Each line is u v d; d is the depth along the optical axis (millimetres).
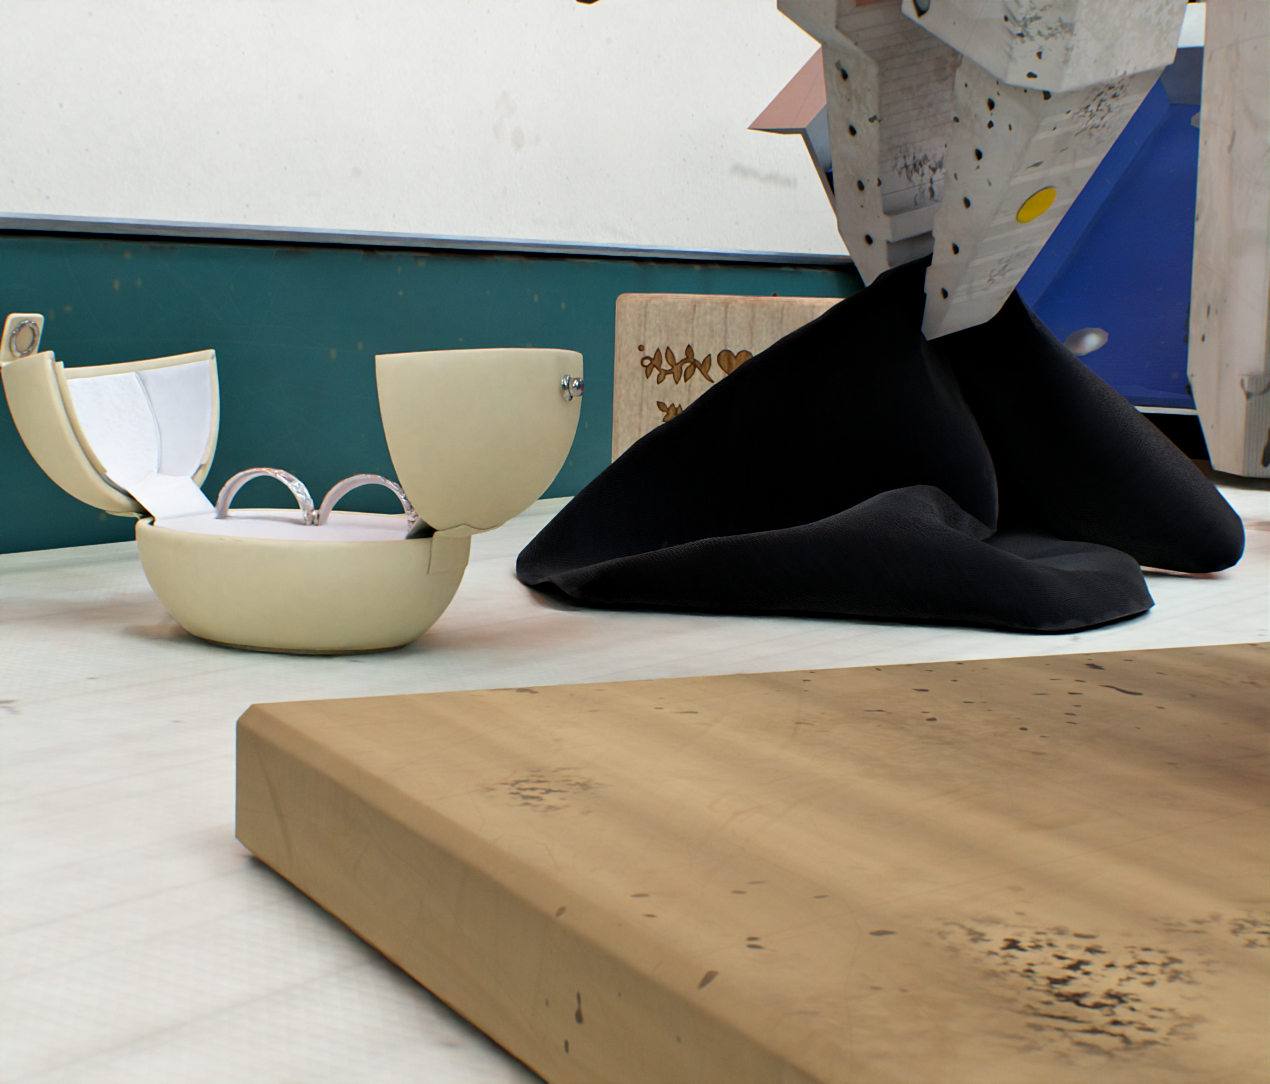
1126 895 150
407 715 205
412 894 169
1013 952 137
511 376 306
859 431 408
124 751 255
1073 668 241
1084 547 411
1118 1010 126
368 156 2005
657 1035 134
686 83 2399
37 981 172
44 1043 158
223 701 286
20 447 432
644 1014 135
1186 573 446
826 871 154
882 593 362
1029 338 416
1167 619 381
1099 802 178
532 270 557
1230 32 199
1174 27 358
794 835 164
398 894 172
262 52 1888
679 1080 132
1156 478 428
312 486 499
